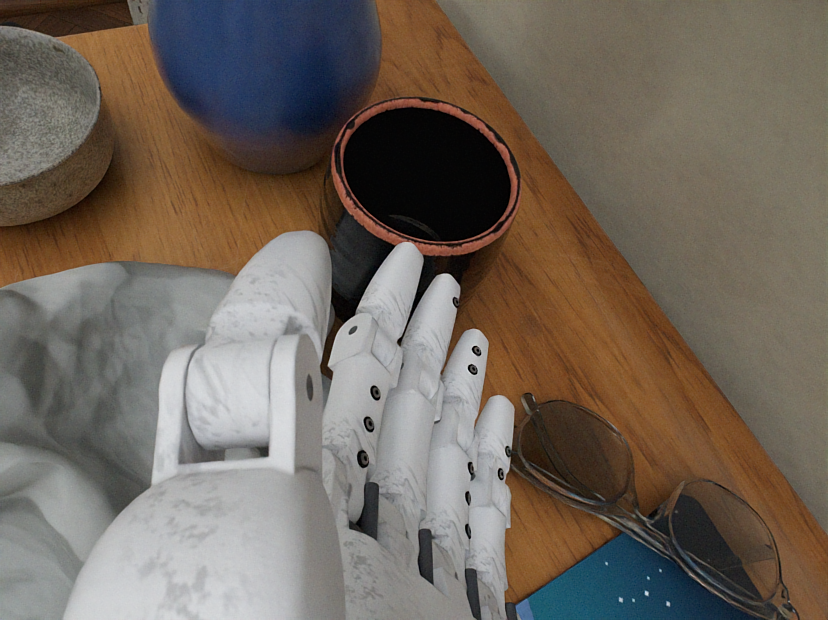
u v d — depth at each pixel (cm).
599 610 23.7
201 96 24.1
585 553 24.9
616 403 28.6
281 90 23.6
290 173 31.0
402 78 36.0
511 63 39.1
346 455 11.5
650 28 29.1
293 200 30.2
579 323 30.3
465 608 11.8
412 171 26.9
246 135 25.5
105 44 32.5
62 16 140.0
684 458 28.0
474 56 38.4
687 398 29.6
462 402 16.8
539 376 28.4
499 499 16.9
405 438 13.9
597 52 32.5
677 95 29.0
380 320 14.7
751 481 28.1
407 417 14.3
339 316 25.9
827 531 30.2
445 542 13.6
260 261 7.7
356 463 11.6
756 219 27.7
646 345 30.5
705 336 32.8
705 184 29.4
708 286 31.4
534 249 32.0
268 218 29.4
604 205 36.1
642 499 26.6
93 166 25.0
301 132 25.7
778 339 28.8
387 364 14.5
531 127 39.5
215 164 30.3
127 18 143.9
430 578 11.7
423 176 27.1
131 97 31.2
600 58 32.4
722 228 29.4
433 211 28.8
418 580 10.7
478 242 20.3
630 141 32.6
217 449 6.1
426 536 12.5
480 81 37.4
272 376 5.7
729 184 28.3
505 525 16.3
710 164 28.8
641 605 24.2
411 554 11.1
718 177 28.6
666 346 30.8
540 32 35.7
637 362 29.9
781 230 26.8
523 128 36.2
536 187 34.1
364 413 12.6
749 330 30.1
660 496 26.8
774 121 25.4
